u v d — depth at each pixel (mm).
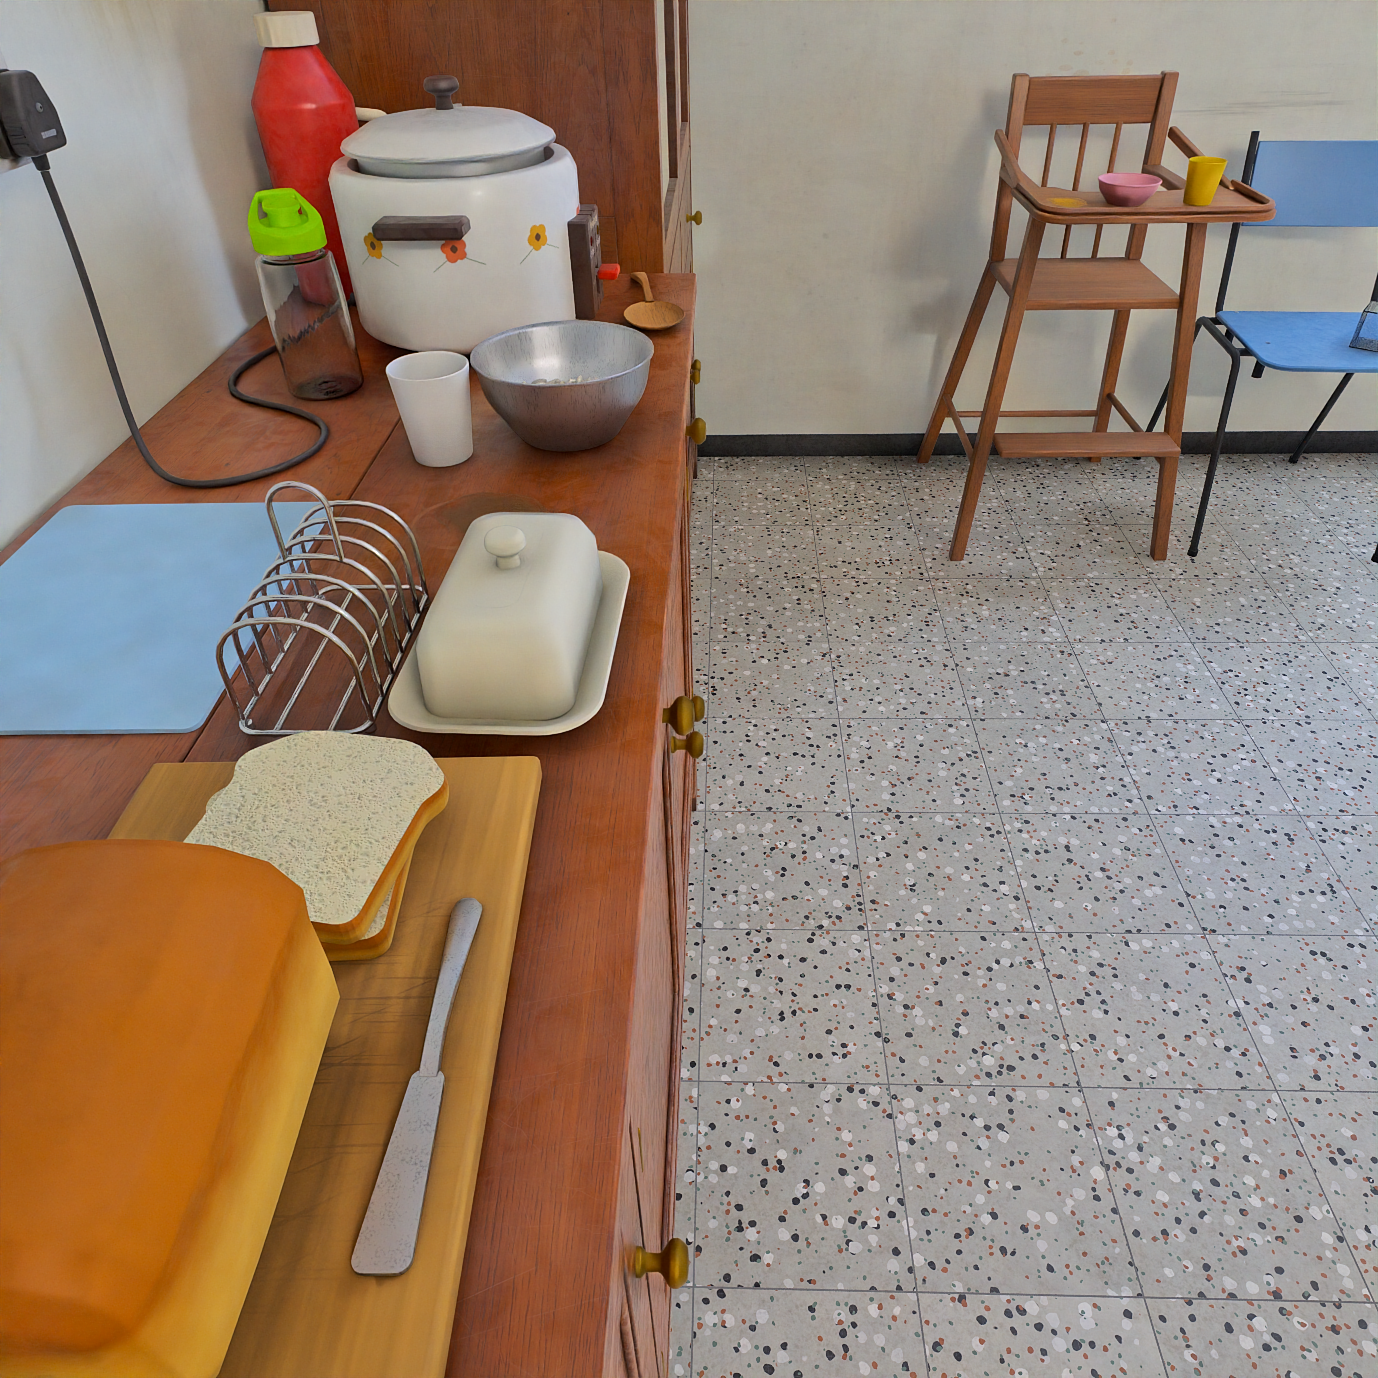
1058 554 2335
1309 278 2446
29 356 758
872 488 2615
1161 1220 1160
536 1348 311
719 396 2677
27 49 755
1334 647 2028
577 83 1167
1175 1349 1057
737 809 1699
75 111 811
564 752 530
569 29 1134
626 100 1174
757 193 2361
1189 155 2049
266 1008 300
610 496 759
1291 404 2646
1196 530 2291
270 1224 326
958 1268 1123
